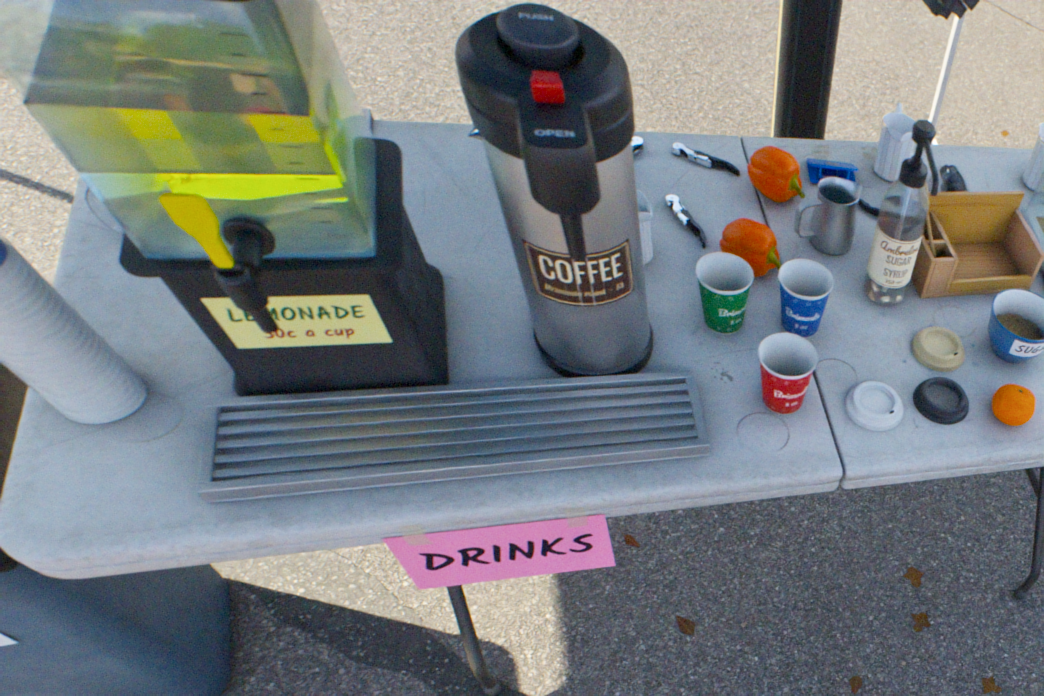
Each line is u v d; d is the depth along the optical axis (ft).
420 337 2.908
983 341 3.963
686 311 3.593
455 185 3.642
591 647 5.177
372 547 5.164
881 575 5.973
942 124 9.221
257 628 4.757
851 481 3.443
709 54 8.810
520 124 2.102
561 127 2.131
